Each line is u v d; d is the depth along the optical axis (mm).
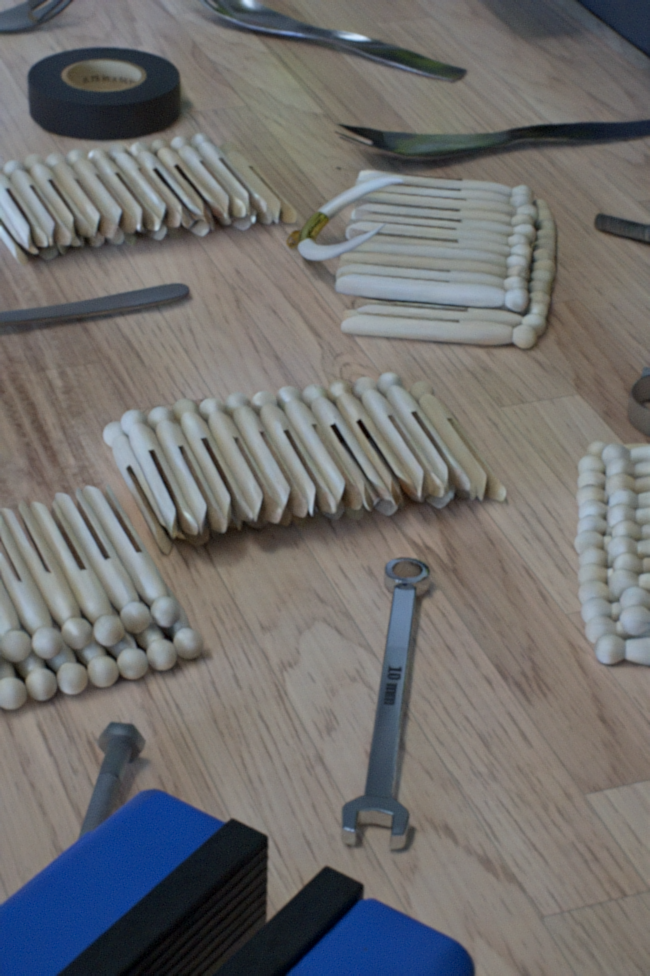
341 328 910
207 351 898
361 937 421
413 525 792
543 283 938
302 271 962
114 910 425
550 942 614
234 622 738
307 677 714
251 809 658
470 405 867
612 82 1161
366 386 841
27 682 694
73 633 700
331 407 823
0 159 1053
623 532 762
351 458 813
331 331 916
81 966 411
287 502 780
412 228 959
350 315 915
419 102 1130
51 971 411
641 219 1018
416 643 731
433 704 704
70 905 426
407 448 799
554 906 626
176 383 875
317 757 679
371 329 908
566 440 846
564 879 636
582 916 623
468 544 783
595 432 852
